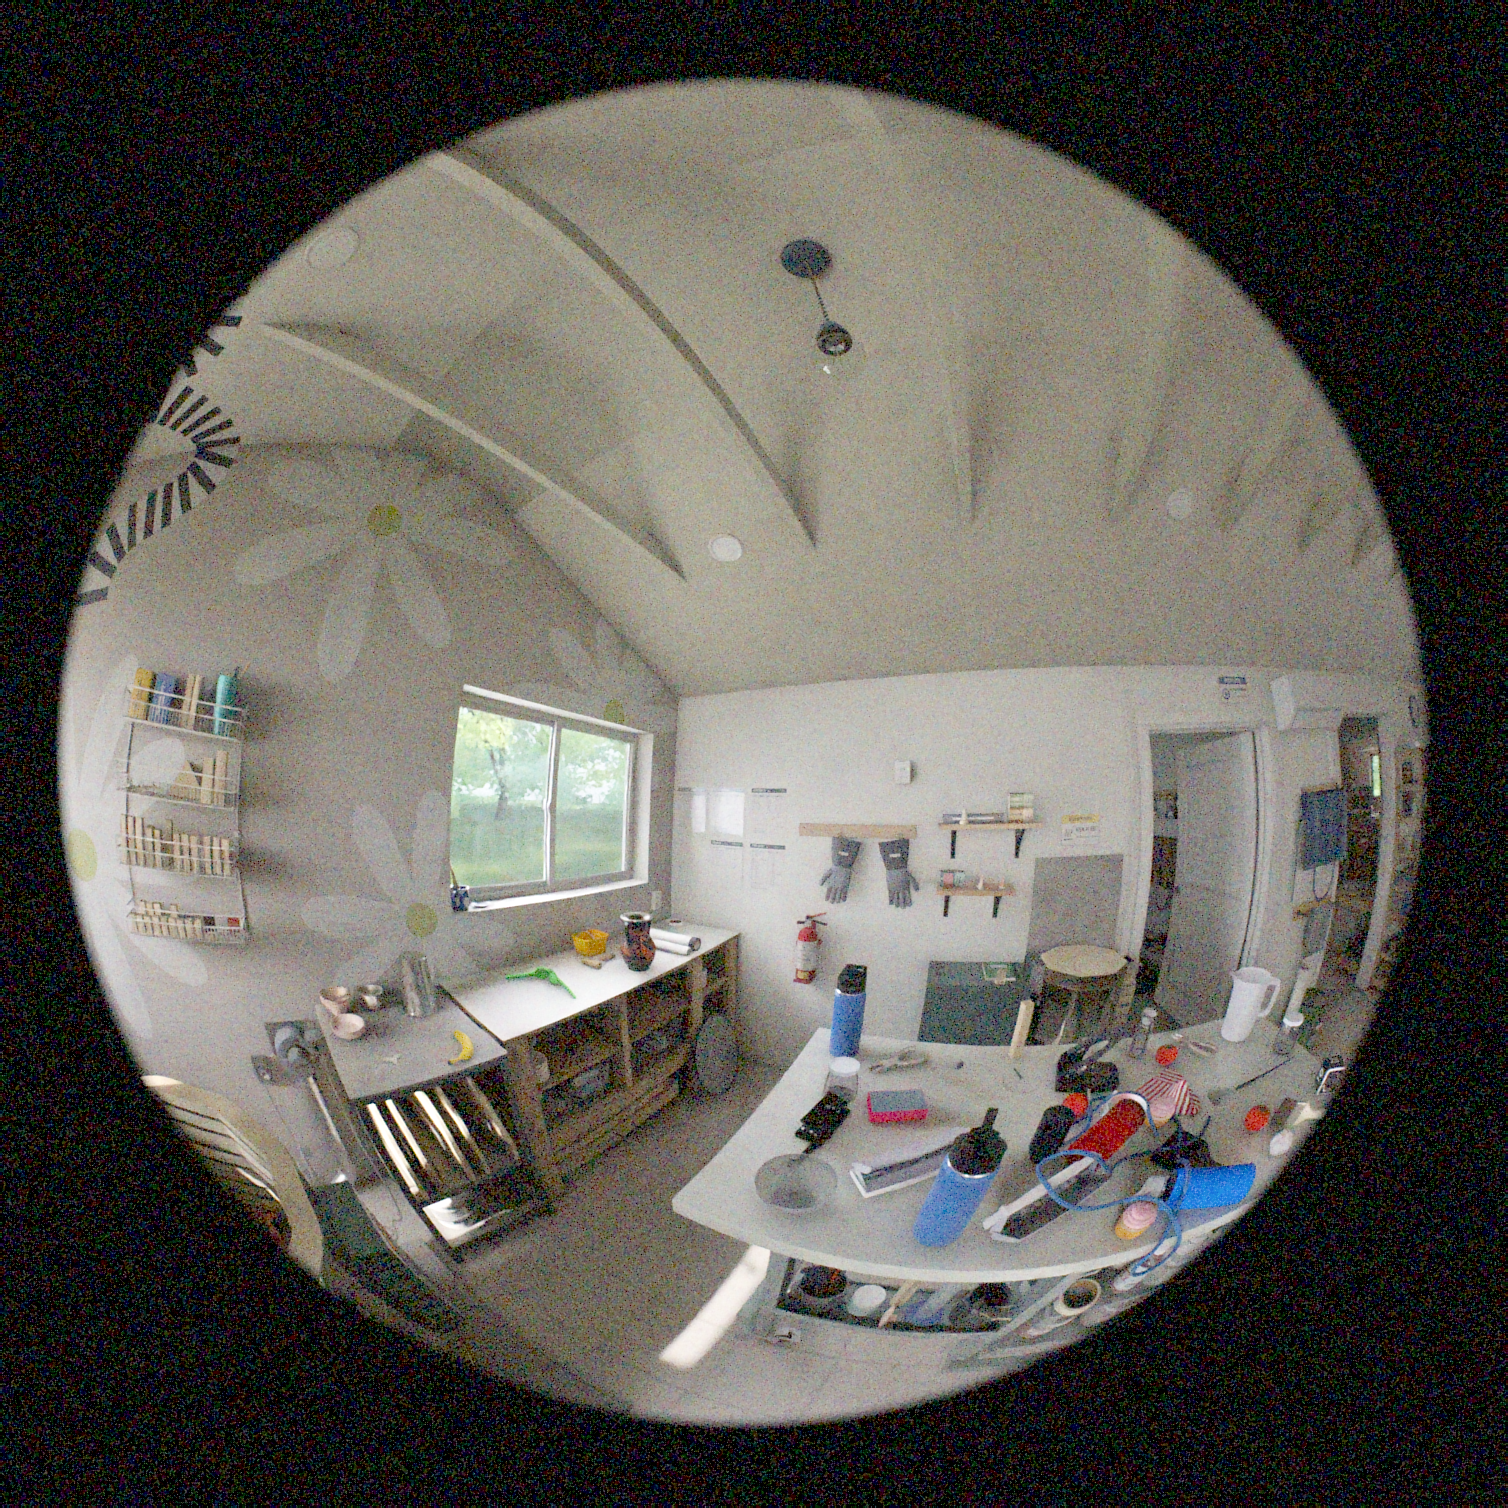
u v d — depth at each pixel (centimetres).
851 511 125.9
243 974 41.2
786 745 224.7
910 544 131.8
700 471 121.8
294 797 71.8
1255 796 99.9
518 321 55.8
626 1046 131.9
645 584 177.5
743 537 146.0
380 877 97.1
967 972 151.0
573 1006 116.2
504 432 82.1
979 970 150.8
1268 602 66.4
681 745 257.5
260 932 52.1
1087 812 147.3
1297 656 69.2
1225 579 76.5
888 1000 177.8
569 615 180.9
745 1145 46.8
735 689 242.0
